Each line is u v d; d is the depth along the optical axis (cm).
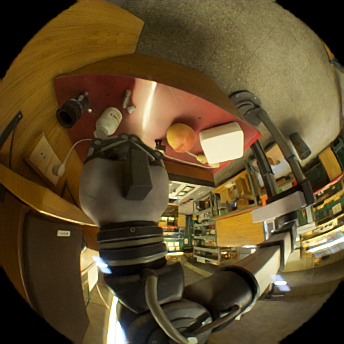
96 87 18.7
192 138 28.5
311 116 68.6
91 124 28.9
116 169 8.2
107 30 13.9
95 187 7.2
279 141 62.9
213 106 25.6
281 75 49.2
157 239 7.4
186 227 644.2
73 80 14.4
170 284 5.0
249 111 85.3
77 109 18.0
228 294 5.5
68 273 8.0
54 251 6.8
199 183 46.7
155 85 21.0
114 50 30.2
